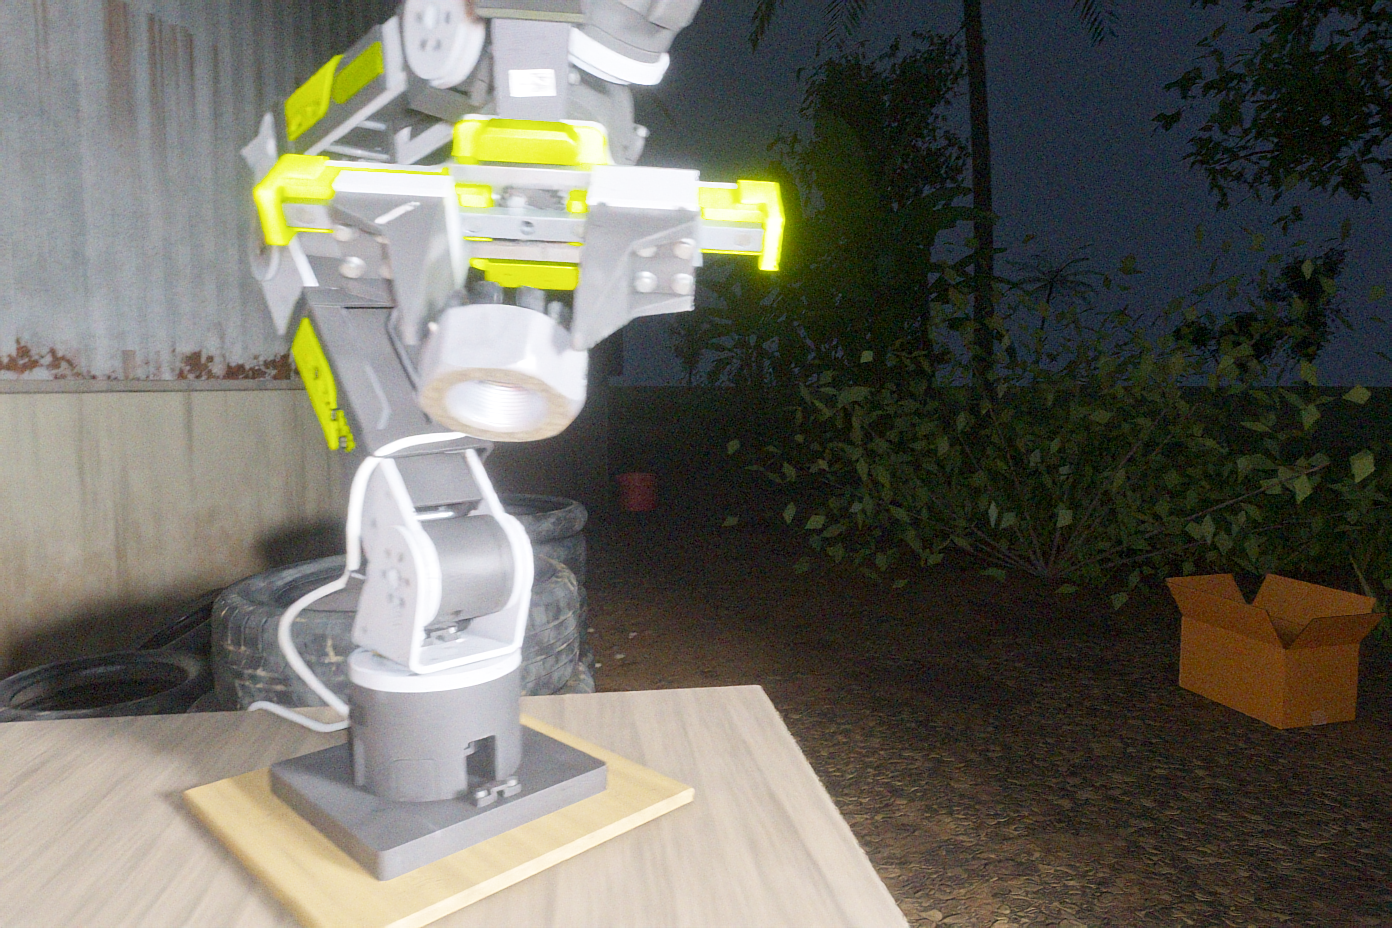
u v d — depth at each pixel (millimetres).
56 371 2847
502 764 509
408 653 476
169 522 3194
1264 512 4608
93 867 462
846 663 3060
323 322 540
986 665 3040
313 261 577
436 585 470
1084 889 1701
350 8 4050
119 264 3042
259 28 3588
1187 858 1812
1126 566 4667
